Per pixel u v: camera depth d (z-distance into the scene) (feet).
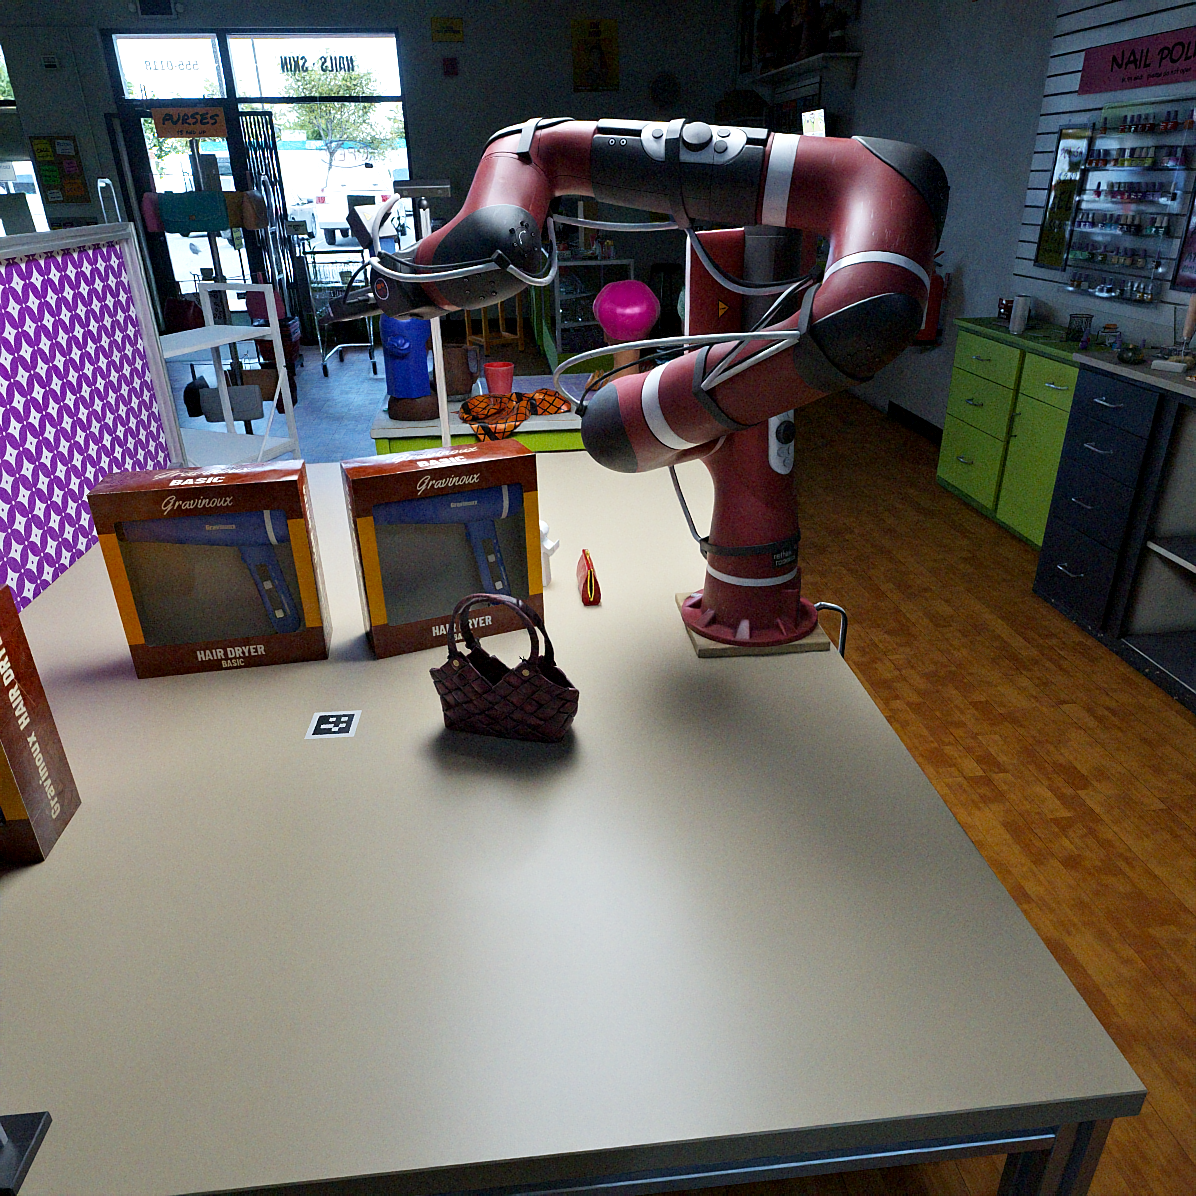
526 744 3.690
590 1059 2.373
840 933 2.748
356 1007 2.535
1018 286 14.369
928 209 2.868
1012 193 14.360
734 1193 4.732
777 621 4.364
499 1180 2.162
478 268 2.996
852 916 2.809
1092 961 6.065
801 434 18.246
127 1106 2.276
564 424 9.053
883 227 2.820
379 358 26.779
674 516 6.098
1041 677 9.433
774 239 3.702
